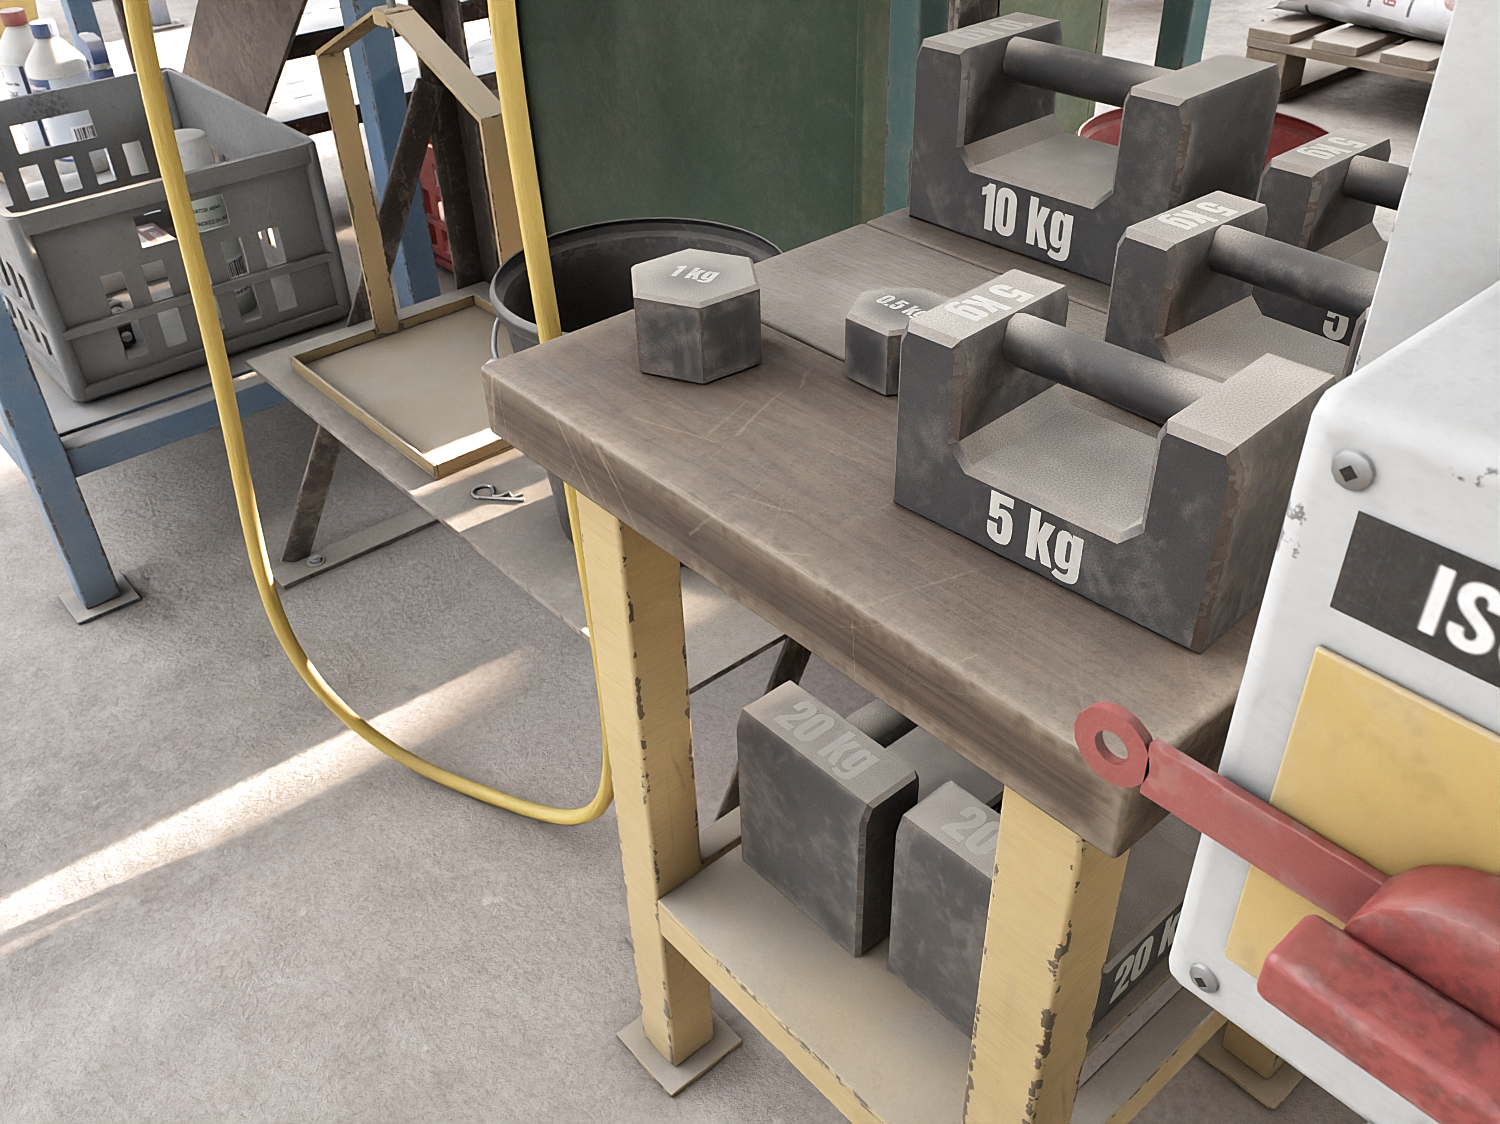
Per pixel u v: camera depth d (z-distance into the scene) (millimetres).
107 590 1464
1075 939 534
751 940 829
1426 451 219
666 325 625
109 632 1433
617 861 1145
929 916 744
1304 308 646
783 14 1408
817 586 506
